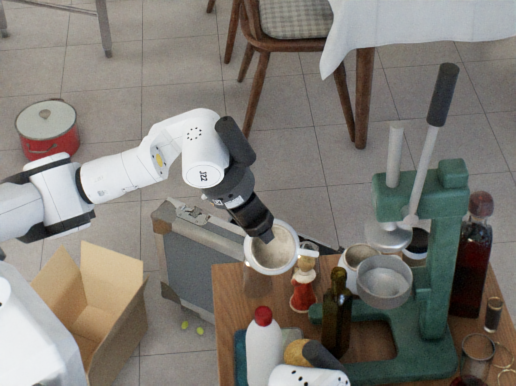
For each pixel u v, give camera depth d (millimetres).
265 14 3409
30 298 1279
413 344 1852
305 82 3867
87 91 3880
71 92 3879
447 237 1676
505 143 3530
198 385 2769
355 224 3242
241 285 2026
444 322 1825
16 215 1492
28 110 3582
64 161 1557
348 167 3464
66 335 1238
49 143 3470
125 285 2850
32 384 1165
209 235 2546
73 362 1226
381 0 3045
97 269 2876
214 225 2575
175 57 4039
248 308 1977
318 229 3231
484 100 3731
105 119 3735
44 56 4084
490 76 3848
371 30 3107
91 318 2964
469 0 3056
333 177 3426
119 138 3643
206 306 2729
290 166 3481
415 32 3116
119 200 3379
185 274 2694
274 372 1535
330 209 3302
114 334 2706
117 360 2778
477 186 3360
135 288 2836
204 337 2901
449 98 1424
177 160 3532
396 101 3748
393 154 1560
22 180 1534
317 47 3291
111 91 3874
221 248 2524
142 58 4043
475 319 1932
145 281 2744
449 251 1699
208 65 3985
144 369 2820
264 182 3421
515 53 3962
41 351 1181
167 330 2927
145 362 2839
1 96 3878
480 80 3830
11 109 3809
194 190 3403
